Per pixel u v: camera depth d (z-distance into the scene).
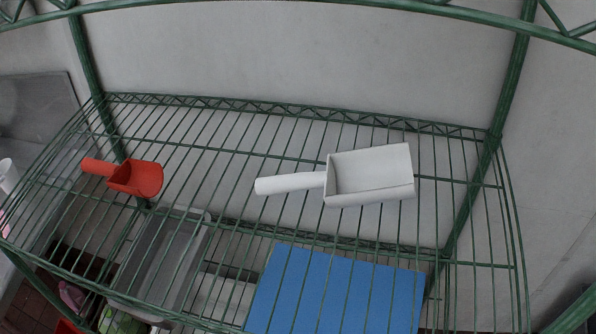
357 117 0.730
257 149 0.848
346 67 0.659
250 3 0.607
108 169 0.556
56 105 0.859
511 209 0.802
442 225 0.891
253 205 0.993
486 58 0.576
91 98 0.799
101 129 0.920
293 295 0.830
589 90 0.544
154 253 0.935
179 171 0.966
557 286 0.982
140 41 0.703
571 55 0.514
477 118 0.664
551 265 0.914
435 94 0.653
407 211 0.883
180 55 0.711
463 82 0.621
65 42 0.735
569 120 0.602
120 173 0.564
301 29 0.625
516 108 0.624
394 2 0.127
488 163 0.696
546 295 1.028
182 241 0.979
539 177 0.717
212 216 1.074
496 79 0.597
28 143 1.009
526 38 0.501
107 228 1.322
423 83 0.644
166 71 0.746
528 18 0.477
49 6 0.665
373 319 0.779
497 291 1.054
